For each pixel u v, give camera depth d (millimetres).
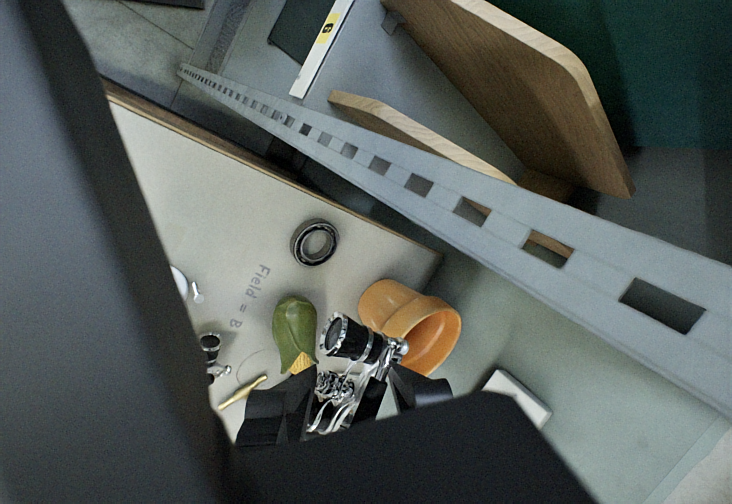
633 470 400
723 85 306
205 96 979
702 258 99
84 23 787
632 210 470
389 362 224
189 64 828
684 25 268
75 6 768
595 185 457
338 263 516
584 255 121
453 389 578
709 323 95
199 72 693
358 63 332
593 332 113
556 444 457
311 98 323
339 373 630
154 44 868
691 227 423
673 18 266
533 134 411
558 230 129
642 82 341
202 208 374
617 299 111
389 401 660
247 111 416
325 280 518
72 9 767
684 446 377
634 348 104
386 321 490
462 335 594
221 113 1020
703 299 97
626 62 325
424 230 716
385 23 326
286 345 466
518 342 526
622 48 311
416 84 377
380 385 216
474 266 614
